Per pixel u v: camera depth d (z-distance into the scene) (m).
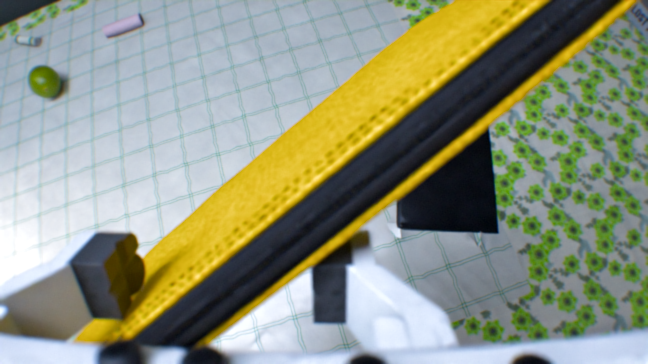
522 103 0.591
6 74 0.711
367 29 0.668
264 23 0.692
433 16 0.140
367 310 0.079
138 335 0.080
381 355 0.051
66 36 0.732
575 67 0.610
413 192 0.535
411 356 0.050
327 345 0.479
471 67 0.070
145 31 0.712
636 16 1.098
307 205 0.074
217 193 0.153
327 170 0.073
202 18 0.711
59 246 0.556
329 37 0.667
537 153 0.557
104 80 0.674
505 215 0.526
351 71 0.635
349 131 0.086
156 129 0.622
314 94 0.623
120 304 0.090
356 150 0.072
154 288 0.098
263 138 0.599
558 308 0.473
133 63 0.683
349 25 0.674
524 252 0.504
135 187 0.584
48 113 0.658
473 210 0.523
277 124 0.607
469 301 0.486
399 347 0.060
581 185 0.533
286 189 0.082
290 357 0.051
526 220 0.520
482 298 0.486
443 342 0.061
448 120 0.070
